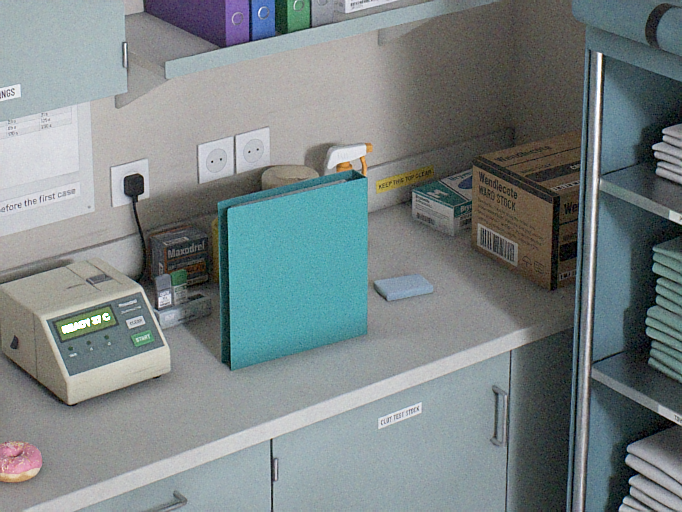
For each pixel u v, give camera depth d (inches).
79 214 143.43
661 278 129.47
